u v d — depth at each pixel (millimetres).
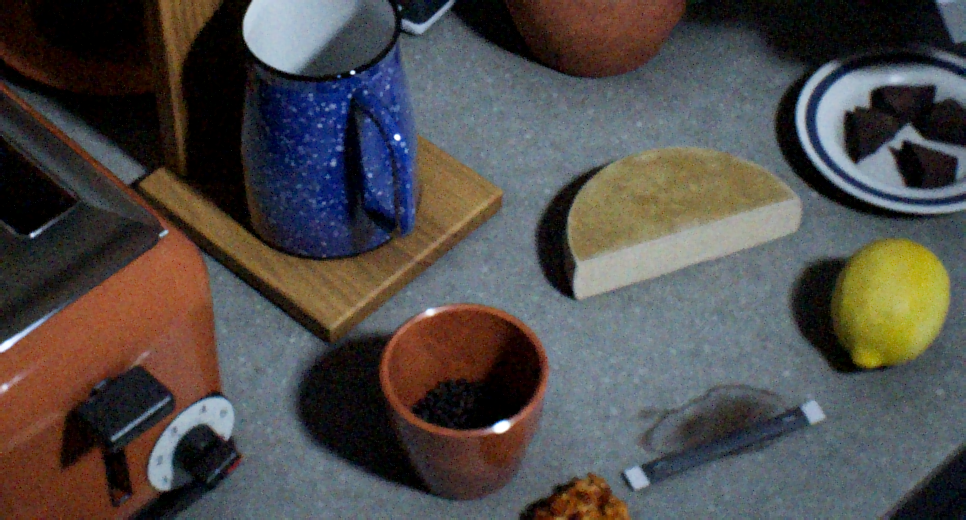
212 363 1048
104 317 982
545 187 1273
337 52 1244
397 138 1125
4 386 955
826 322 1190
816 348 1177
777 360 1172
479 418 1131
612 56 1311
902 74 1308
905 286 1134
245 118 1185
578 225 1211
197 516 1112
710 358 1175
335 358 1185
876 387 1156
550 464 1128
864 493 1106
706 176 1237
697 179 1235
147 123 1324
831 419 1142
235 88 1260
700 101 1321
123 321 986
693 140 1297
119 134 1318
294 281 1206
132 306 989
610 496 1091
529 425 1075
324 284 1204
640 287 1214
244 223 1239
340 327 1186
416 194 1232
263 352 1190
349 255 1213
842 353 1174
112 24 1358
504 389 1134
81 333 976
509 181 1278
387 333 1197
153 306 994
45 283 988
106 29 1358
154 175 1270
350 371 1178
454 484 1095
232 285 1226
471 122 1315
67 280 988
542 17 1296
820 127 1276
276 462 1136
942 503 1147
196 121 1247
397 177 1134
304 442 1144
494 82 1339
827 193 1261
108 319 982
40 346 966
